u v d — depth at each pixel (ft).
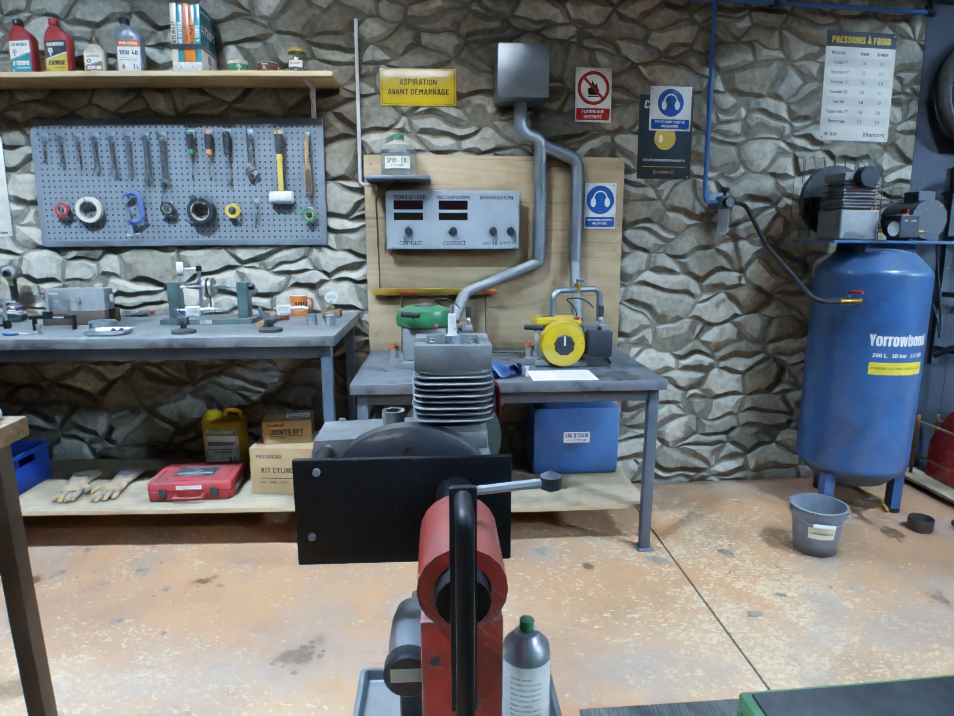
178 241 9.174
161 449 9.831
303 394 9.822
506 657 2.582
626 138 9.410
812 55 9.358
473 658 1.648
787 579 7.481
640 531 8.229
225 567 7.760
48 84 8.413
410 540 2.555
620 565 7.851
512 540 8.518
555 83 9.183
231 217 9.036
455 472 2.511
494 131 9.256
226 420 9.183
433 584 1.830
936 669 5.818
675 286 9.909
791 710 1.651
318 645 6.268
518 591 7.271
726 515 9.266
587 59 9.148
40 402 9.549
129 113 8.840
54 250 9.129
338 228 9.369
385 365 8.568
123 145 8.857
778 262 9.104
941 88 9.353
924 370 10.507
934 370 10.521
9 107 8.699
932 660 5.949
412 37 8.920
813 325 9.187
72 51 8.282
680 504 9.666
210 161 8.903
